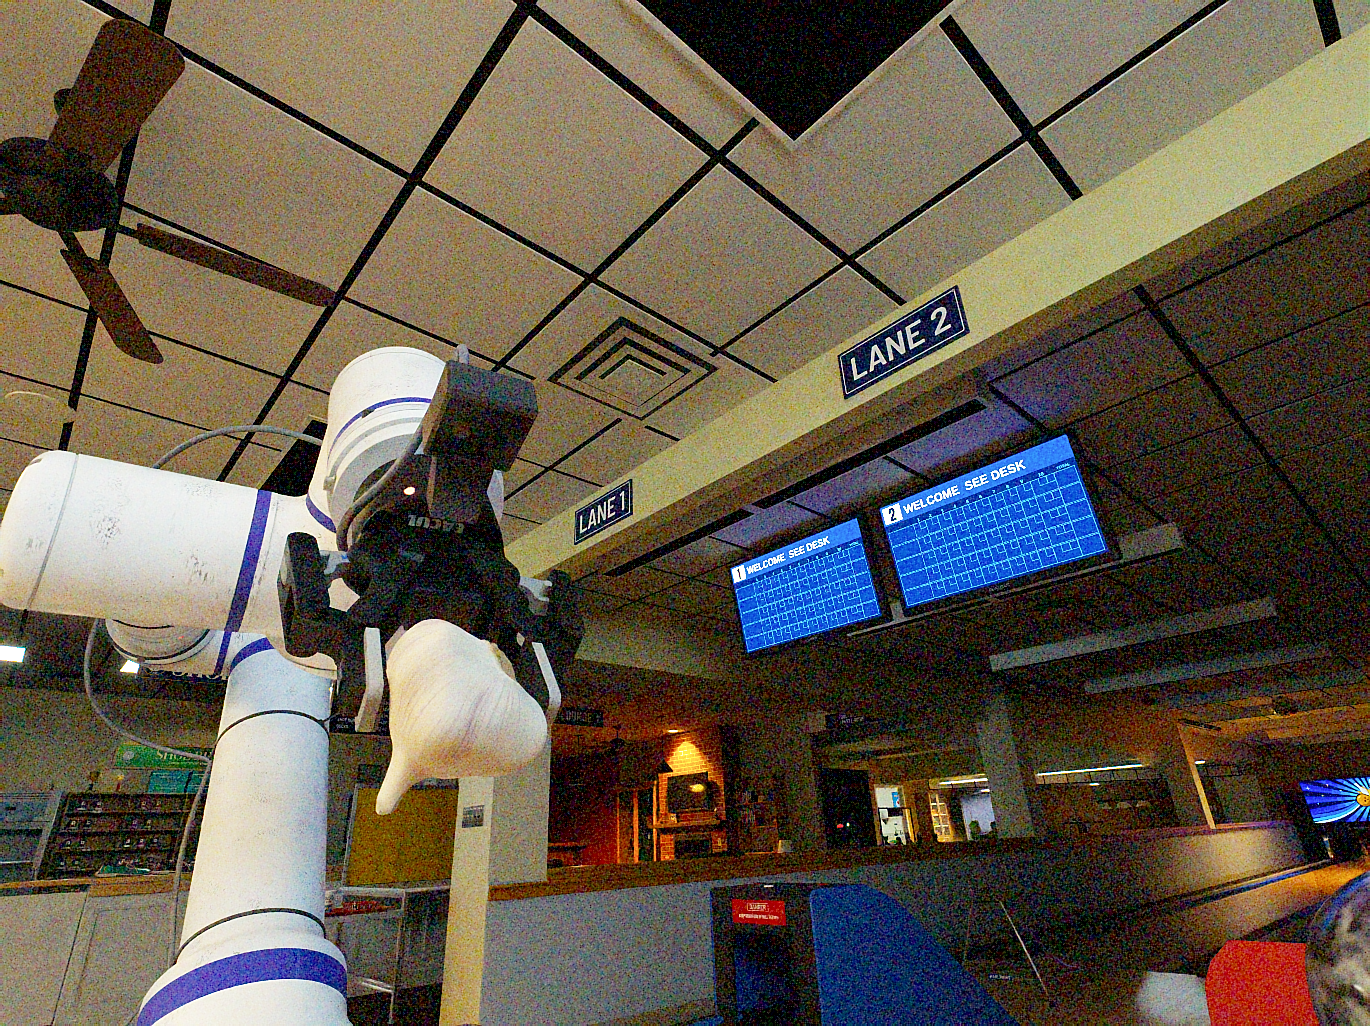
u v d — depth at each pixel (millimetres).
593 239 2238
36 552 402
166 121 1825
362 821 6046
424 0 1591
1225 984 1161
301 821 728
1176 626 6308
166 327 2525
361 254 2263
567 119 1865
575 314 2550
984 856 7354
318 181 2006
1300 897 9527
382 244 2222
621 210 2140
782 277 2424
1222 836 12933
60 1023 4555
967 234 2281
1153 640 6449
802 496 3785
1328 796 16944
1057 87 1839
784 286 2464
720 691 6452
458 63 1721
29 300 2379
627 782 13783
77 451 3252
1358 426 3340
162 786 7723
